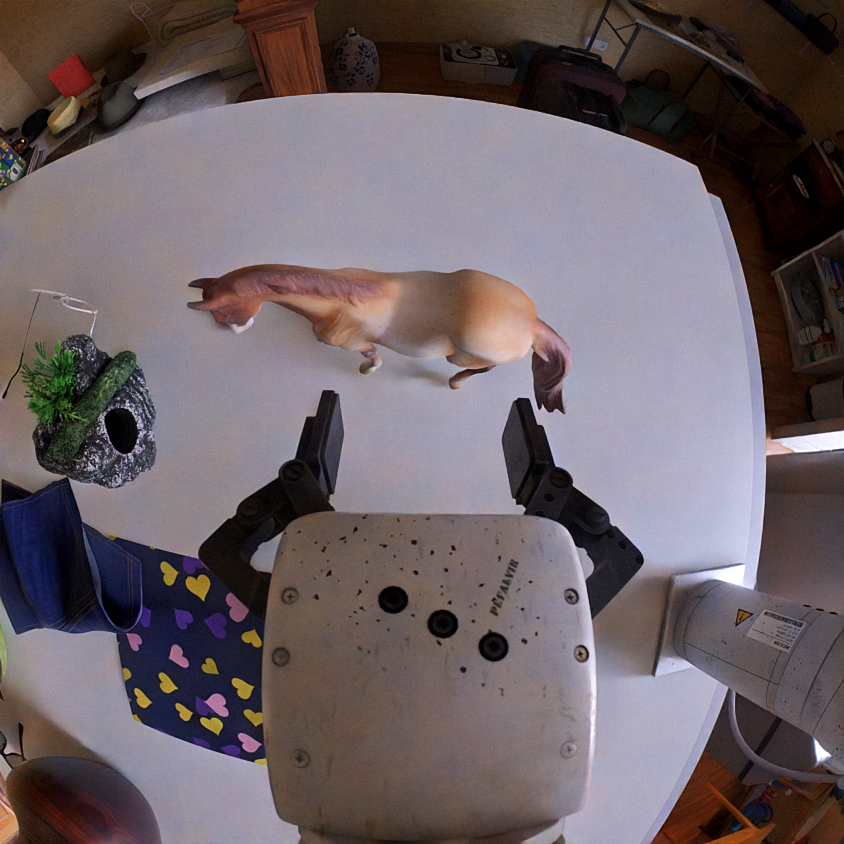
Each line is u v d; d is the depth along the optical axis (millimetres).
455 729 68
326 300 171
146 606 261
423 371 302
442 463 293
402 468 291
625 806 246
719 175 1481
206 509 279
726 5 595
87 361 215
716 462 304
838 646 103
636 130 1471
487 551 106
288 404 293
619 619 281
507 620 90
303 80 704
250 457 287
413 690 75
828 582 733
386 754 63
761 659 160
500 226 323
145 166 322
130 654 252
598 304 318
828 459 853
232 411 291
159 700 247
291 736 66
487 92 1439
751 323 333
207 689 254
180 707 248
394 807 53
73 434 180
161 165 322
